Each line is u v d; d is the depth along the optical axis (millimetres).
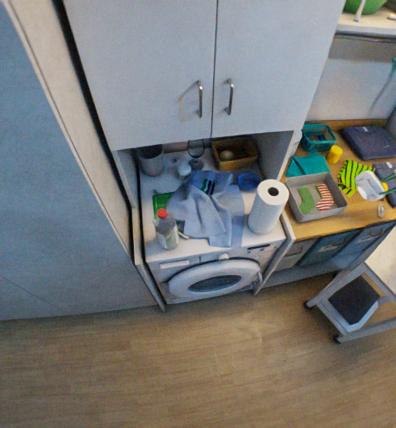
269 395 1435
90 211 722
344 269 1682
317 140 1359
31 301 1295
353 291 1485
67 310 1526
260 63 646
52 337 1592
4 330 1586
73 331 1626
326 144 1374
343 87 1213
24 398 1363
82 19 473
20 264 913
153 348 1594
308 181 1198
